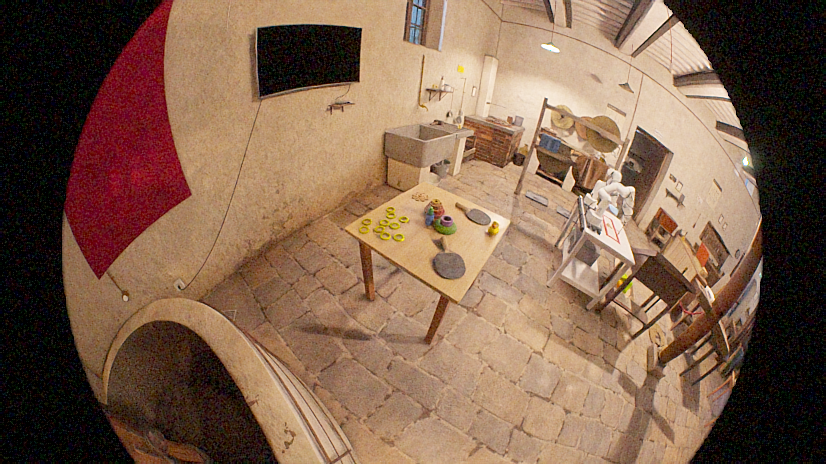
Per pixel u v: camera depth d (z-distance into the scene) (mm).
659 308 1625
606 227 1473
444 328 1533
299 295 1608
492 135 3762
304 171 1858
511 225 2571
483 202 2904
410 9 1687
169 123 566
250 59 829
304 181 1917
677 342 792
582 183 2285
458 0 1726
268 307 1478
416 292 1752
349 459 704
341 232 2201
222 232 1380
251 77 938
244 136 1185
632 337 1378
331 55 1273
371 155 2502
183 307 732
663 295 1003
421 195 1434
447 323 1565
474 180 3413
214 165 1081
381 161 2707
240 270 1680
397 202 1377
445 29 2032
